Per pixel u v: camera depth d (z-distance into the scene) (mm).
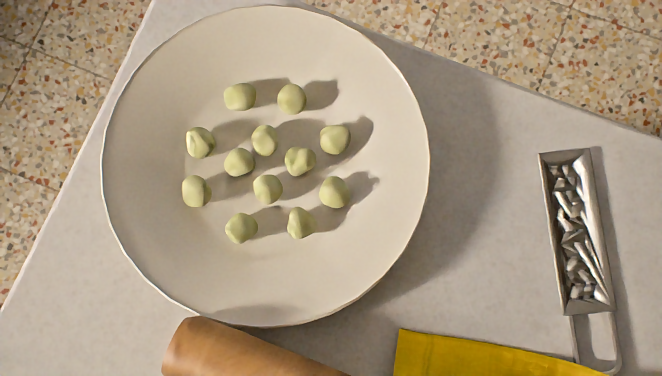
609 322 513
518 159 535
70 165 1404
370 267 508
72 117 1419
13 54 1441
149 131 531
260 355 479
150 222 519
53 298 525
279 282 513
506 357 510
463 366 505
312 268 515
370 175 527
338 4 1446
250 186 532
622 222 526
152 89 533
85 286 526
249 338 489
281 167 534
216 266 517
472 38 1430
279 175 533
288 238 526
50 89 1428
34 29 1448
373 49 531
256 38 539
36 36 1446
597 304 514
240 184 533
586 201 526
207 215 529
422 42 1431
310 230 516
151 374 515
